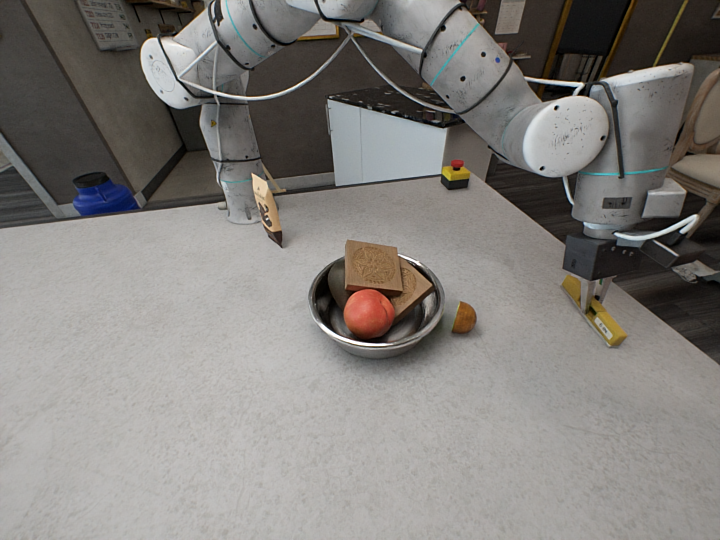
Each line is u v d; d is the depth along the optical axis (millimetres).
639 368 445
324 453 376
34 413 433
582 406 406
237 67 543
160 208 947
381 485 347
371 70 2436
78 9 2352
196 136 3973
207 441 393
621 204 399
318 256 703
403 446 378
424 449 374
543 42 2555
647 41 2719
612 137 378
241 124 704
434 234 753
